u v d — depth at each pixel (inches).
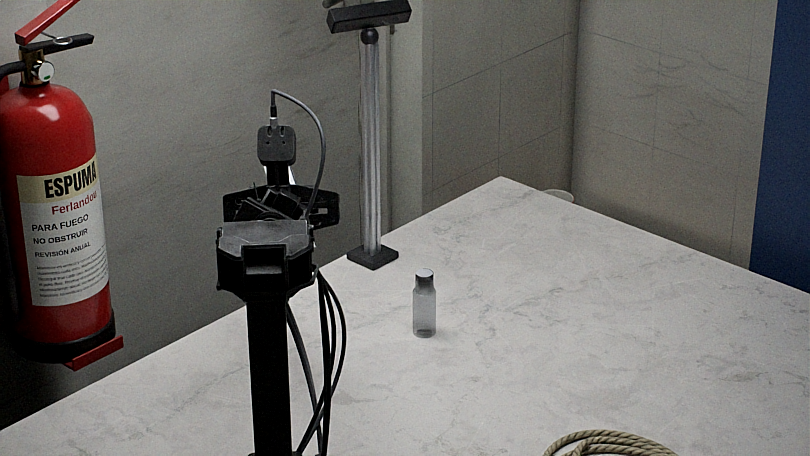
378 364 91.56
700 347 93.09
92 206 89.63
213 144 110.64
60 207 88.00
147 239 108.78
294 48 113.65
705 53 123.83
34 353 92.04
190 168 109.72
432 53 118.32
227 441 85.02
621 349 92.92
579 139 135.43
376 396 88.72
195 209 111.29
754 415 87.06
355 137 121.57
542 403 88.09
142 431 85.83
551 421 86.59
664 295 98.31
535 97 129.86
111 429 86.00
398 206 124.91
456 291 98.77
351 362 91.75
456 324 95.37
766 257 102.99
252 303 65.84
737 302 97.56
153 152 106.73
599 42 130.44
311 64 115.47
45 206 87.69
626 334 94.36
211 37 107.40
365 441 85.01
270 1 110.45
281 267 65.59
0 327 95.87
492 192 110.59
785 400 88.31
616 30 128.85
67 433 85.68
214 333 94.52
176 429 85.99
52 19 86.44
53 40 86.32
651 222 133.25
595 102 132.88
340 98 118.93
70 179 87.66
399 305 97.31
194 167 109.97
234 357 92.23
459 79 121.69
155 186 107.81
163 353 92.61
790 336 94.13
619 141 132.58
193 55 106.70
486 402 88.19
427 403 88.11
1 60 90.08
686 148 128.19
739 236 127.65
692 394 88.84
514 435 85.46
